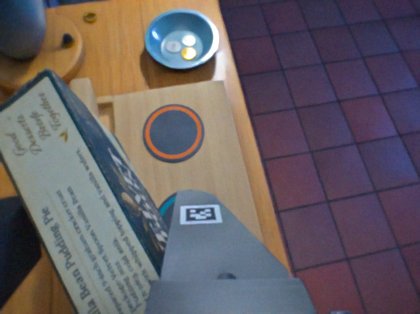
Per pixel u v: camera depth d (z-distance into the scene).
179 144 0.536
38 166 0.145
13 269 0.136
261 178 0.541
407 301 1.253
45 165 0.145
